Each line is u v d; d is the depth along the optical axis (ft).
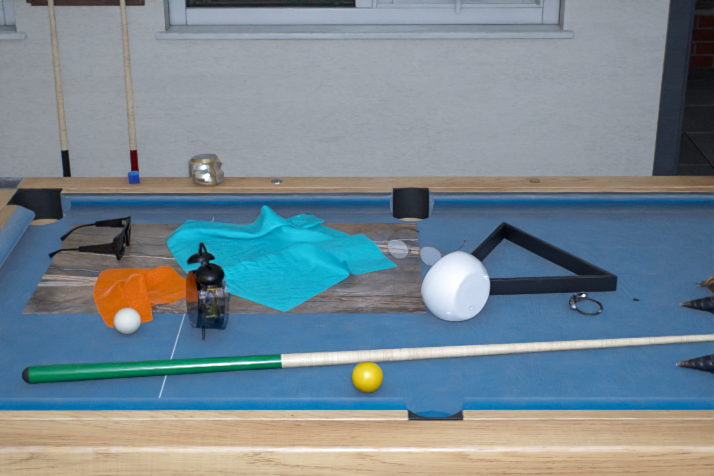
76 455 5.527
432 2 11.915
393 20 11.957
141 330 6.894
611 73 11.923
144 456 5.528
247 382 6.339
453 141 12.214
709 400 5.906
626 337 6.792
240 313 7.090
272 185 8.694
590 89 11.989
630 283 7.453
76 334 6.852
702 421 5.708
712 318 7.007
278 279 7.499
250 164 12.324
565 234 8.181
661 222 8.373
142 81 11.980
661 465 5.533
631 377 6.372
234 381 6.349
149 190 8.608
